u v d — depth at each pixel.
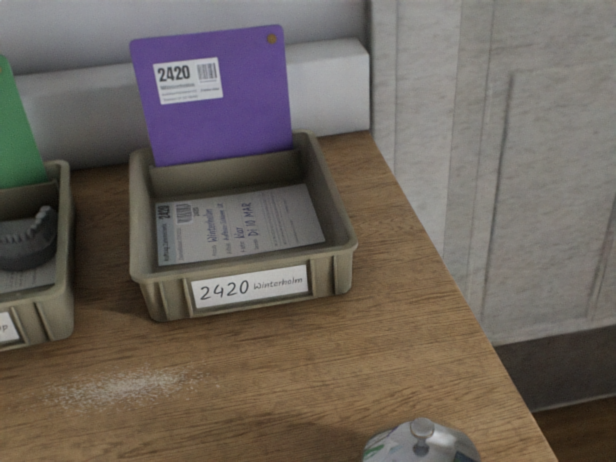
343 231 0.603
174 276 0.558
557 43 1.119
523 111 1.186
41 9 0.738
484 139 1.200
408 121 0.896
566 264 1.432
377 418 0.513
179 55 0.644
